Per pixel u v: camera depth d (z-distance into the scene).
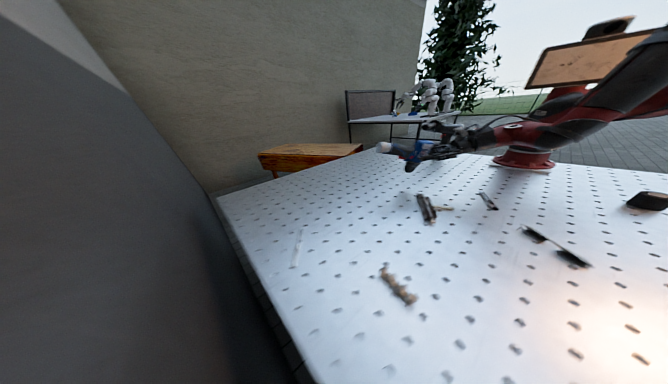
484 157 0.944
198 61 1.746
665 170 1.796
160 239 0.385
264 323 0.725
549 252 0.363
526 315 0.265
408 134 5.100
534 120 0.516
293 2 2.055
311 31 2.314
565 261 0.342
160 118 1.737
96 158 0.360
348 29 2.640
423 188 0.676
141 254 0.294
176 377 0.208
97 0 1.279
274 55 2.151
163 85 1.660
